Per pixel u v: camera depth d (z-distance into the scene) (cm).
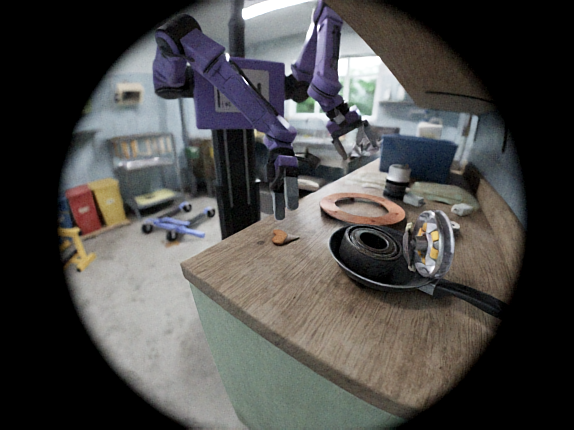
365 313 29.7
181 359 99.3
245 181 103.7
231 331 35.9
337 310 30.2
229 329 36.1
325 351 24.4
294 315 29.2
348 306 30.9
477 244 47.4
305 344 25.2
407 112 247.6
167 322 119.2
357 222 52.3
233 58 64.1
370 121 276.0
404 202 72.6
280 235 46.6
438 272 27.8
